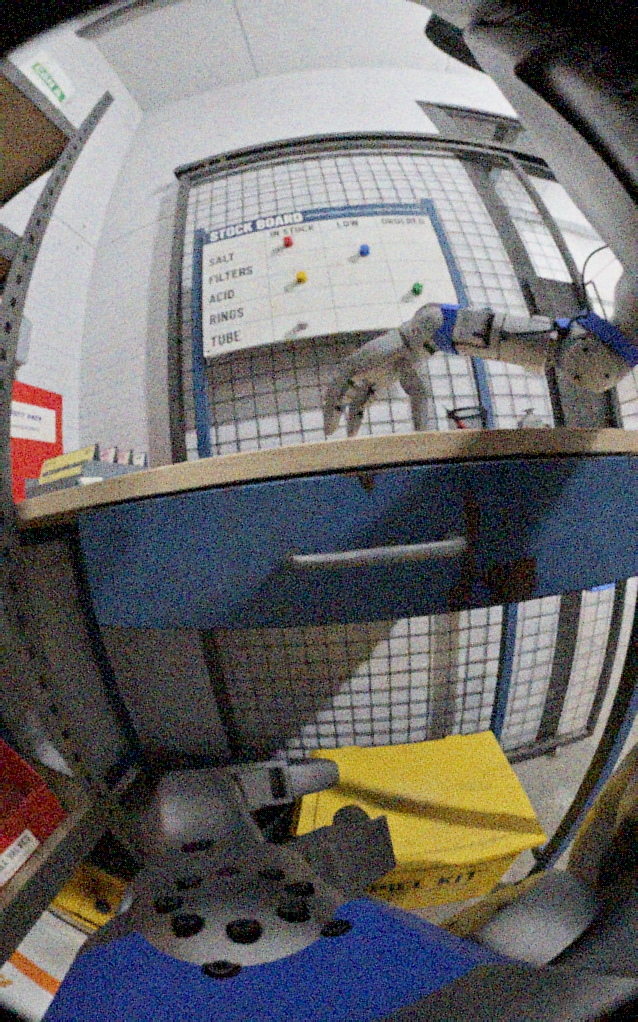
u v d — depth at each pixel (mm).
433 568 219
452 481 211
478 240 593
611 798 144
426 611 223
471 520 212
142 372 737
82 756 278
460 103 451
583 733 672
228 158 596
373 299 555
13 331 226
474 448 214
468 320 281
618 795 138
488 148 491
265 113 560
